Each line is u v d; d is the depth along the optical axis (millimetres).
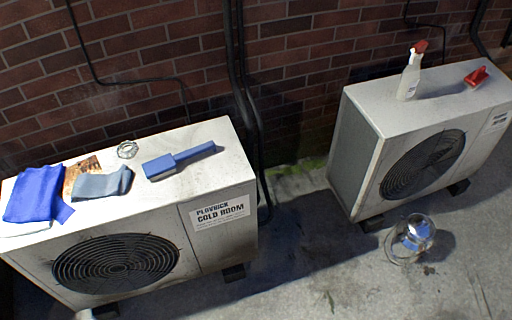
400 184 1777
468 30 1681
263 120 1682
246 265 1635
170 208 1060
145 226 1085
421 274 1582
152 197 1049
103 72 1192
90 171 1110
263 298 1536
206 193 1064
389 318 1460
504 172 1953
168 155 1106
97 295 1334
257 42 1336
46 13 951
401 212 1799
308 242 1705
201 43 1254
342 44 1487
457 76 1424
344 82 1675
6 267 1437
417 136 1264
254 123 1676
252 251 1493
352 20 1403
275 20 1286
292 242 1707
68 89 1184
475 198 1842
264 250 1682
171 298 1533
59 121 1268
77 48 1084
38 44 1013
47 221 977
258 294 1547
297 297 1536
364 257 1649
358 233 1730
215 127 1227
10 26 926
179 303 1519
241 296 1542
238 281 1586
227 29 1200
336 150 1610
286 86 1567
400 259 1587
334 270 1613
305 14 1309
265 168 1978
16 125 1197
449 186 1857
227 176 1096
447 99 1325
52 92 1165
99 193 1045
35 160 1355
